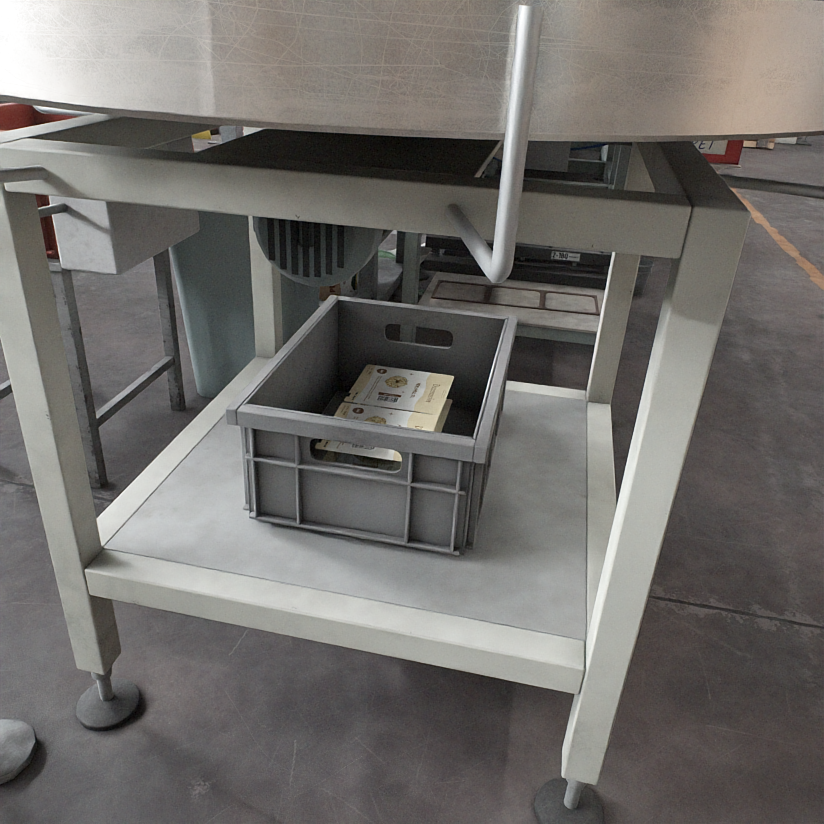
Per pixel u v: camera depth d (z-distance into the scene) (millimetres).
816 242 3263
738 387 1924
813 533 1381
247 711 982
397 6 364
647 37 384
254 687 1017
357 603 810
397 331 2163
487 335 1141
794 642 1134
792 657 1107
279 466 880
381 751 938
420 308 1149
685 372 578
